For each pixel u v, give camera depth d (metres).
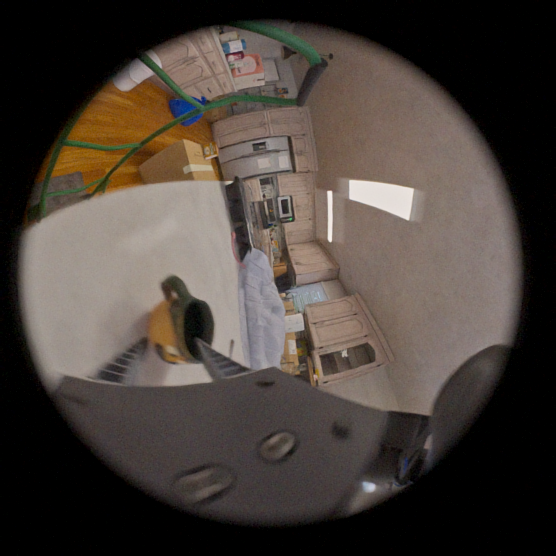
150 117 0.549
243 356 0.381
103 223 0.066
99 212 0.059
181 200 0.196
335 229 2.812
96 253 0.061
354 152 1.329
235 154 2.383
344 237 2.470
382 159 0.931
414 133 0.403
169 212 0.167
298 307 2.674
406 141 0.530
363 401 1.122
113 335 0.067
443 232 0.543
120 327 0.077
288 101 0.213
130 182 0.626
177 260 0.183
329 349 1.605
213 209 0.334
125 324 0.083
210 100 1.484
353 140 1.216
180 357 0.094
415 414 0.061
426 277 0.795
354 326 1.776
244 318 0.455
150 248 0.131
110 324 0.067
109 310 0.069
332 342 1.675
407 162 0.649
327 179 2.497
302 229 4.027
